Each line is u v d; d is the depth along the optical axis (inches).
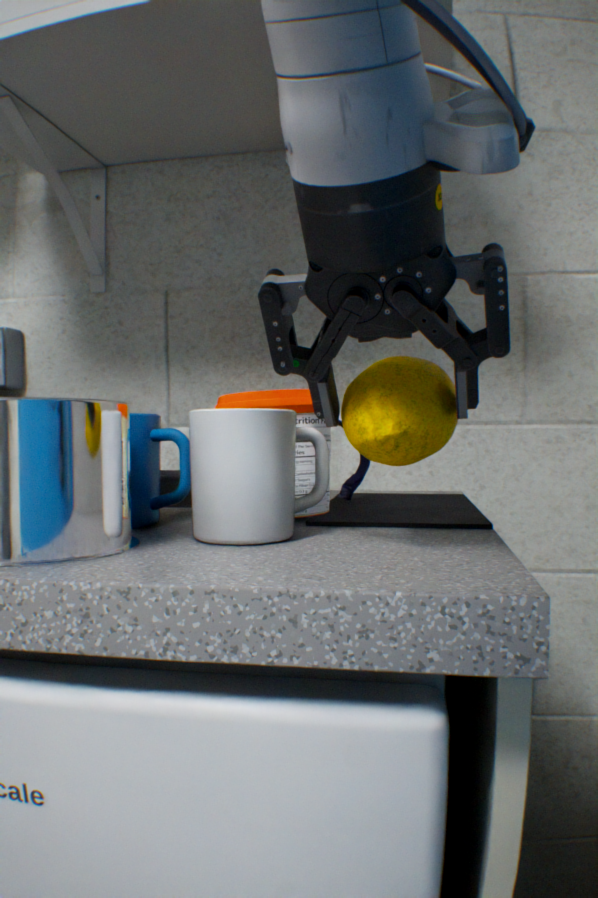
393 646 13.29
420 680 16.21
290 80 11.89
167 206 39.09
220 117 33.44
